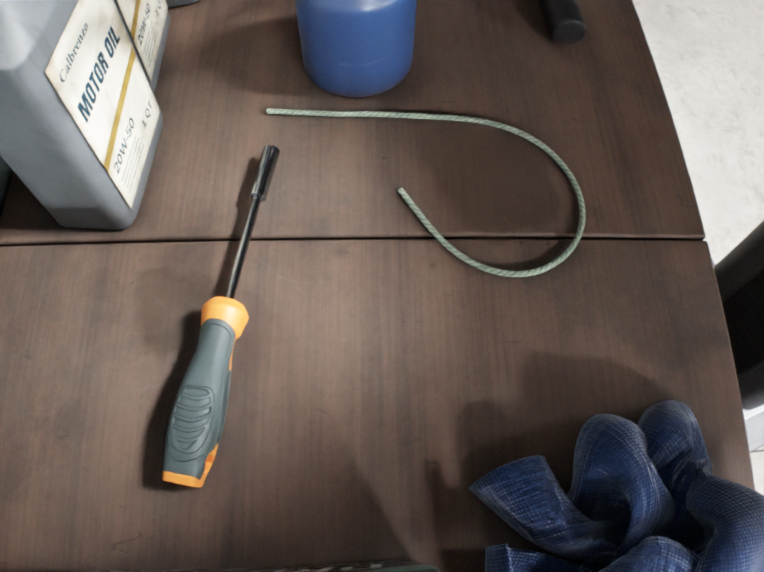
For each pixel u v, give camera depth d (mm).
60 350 377
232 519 337
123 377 370
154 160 434
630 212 416
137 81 387
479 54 474
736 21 1746
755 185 1490
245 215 415
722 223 1443
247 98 456
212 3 500
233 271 380
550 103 454
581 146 438
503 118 448
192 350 377
